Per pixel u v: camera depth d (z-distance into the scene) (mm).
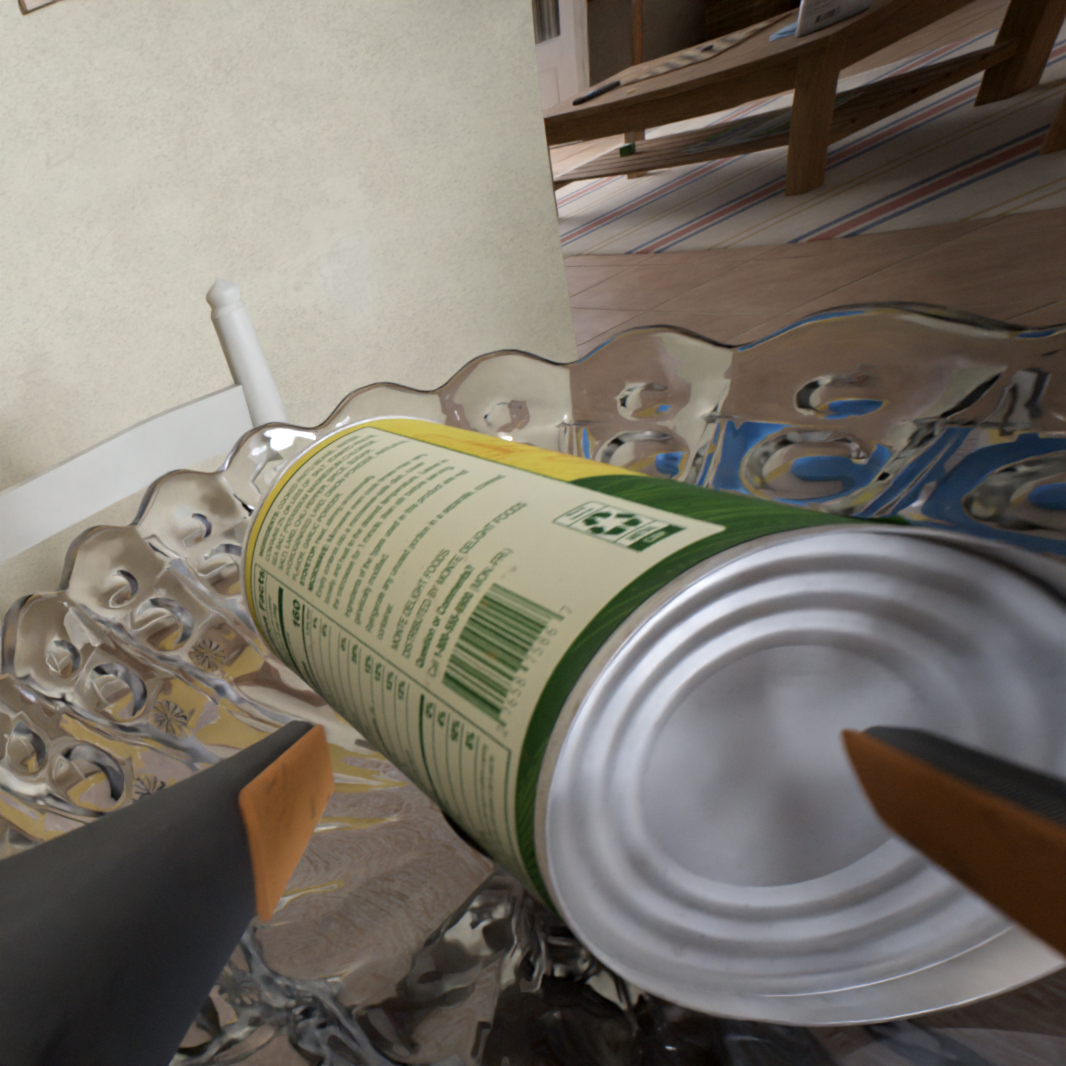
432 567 150
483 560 142
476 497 155
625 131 3281
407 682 149
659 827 128
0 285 1047
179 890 59
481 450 173
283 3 1060
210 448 654
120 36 1013
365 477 182
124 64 1022
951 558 124
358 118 1130
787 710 127
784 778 130
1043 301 1927
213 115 1071
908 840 75
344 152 1137
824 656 126
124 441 633
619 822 126
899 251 2308
